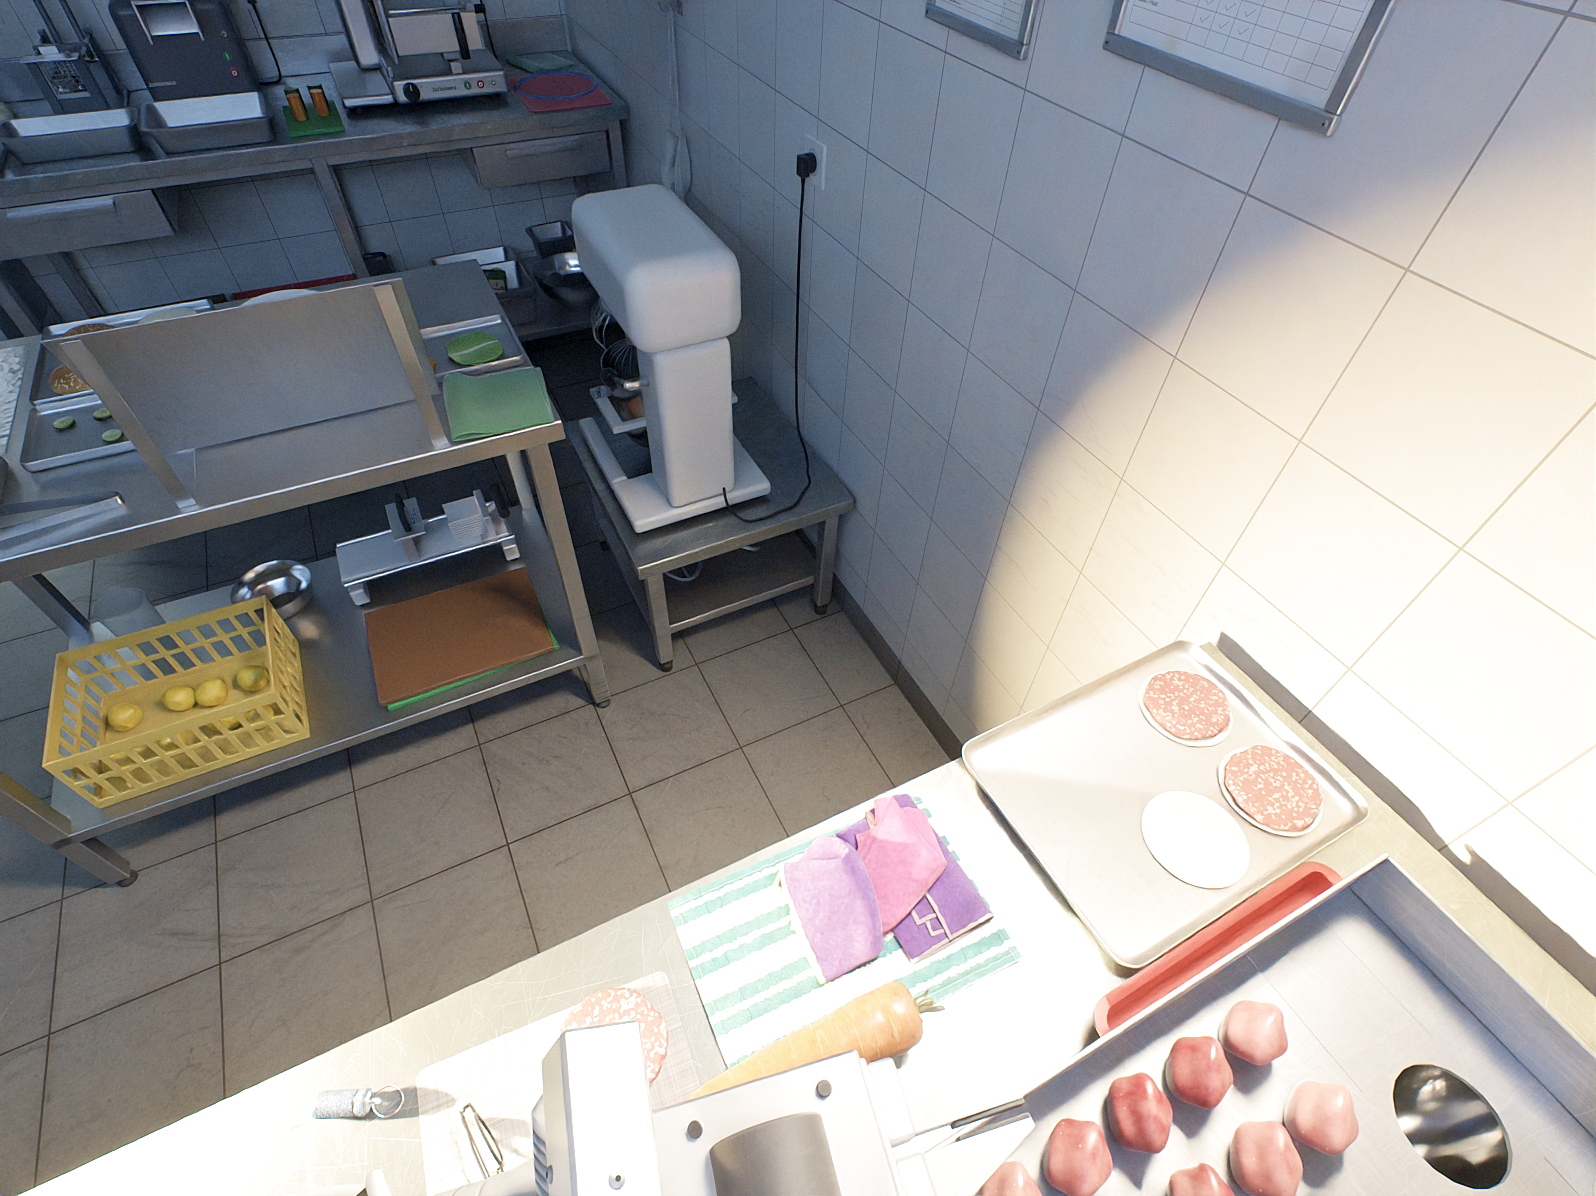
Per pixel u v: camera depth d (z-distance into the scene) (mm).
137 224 2207
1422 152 720
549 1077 233
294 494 1265
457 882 1757
